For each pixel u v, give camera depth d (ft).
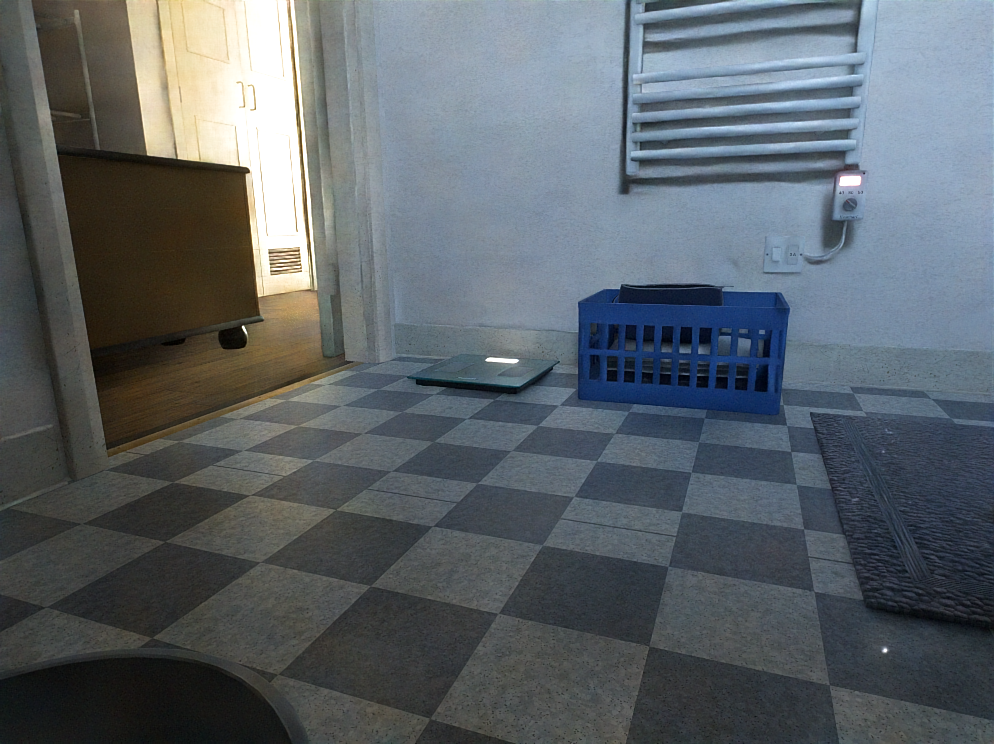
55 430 3.277
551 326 5.813
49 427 3.202
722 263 5.171
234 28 10.719
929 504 2.827
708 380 4.514
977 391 4.694
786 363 5.122
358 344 6.078
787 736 1.618
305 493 3.139
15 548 2.639
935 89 4.424
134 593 2.299
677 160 5.120
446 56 5.607
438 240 6.026
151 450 3.782
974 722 1.654
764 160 4.898
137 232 5.465
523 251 5.750
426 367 5.872
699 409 4.434
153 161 5.494
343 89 5.545
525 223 5.686
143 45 9.176
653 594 2.243
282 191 12.091
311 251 12.938
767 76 4.768
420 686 1.814
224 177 6.354
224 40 10.541
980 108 4.359
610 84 5.174
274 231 11.965
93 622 2.133
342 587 2.317
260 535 2.718
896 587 2.193
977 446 3.531
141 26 9.126
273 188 11.860
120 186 5.287
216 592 2.297
